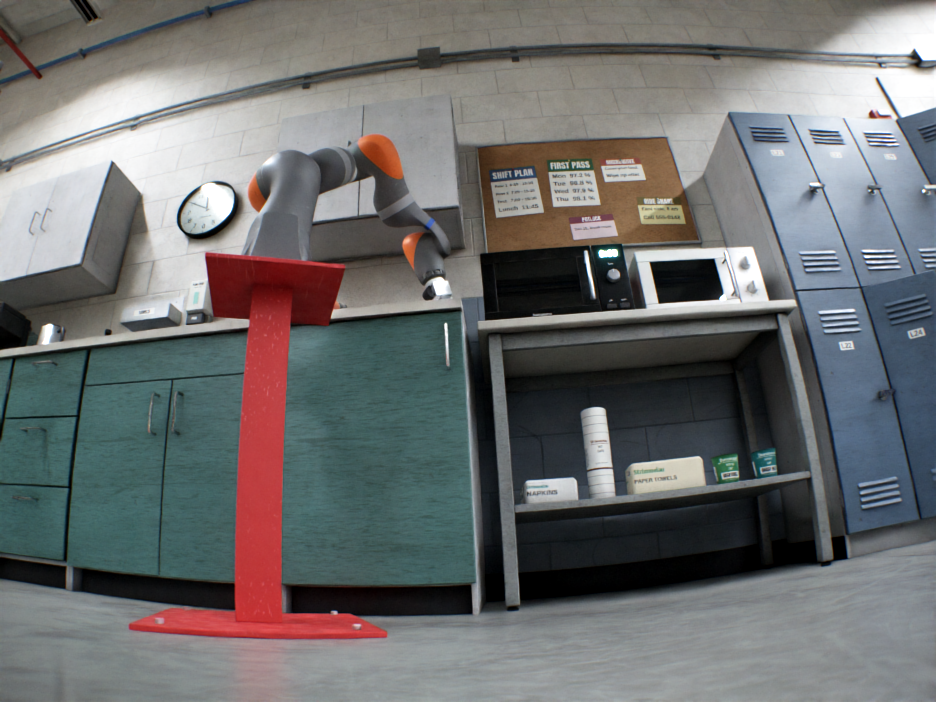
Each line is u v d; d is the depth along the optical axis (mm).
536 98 2717
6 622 696
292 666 641
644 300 1791
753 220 1972
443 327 1661
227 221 2634
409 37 3021
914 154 1863
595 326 1705
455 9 3085
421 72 2885
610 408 2105
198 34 3378
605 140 2552
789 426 1818
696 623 788
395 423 1573
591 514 1783
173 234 2685
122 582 1555
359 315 1692
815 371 1621
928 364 1483
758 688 361
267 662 659
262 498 1169
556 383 2100
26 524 1591
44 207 2505
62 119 3287
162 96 3154
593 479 1659
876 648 393
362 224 2218
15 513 1610
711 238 2313
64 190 2523
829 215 1797
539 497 1613
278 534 1152
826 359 1610
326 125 2384
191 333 1748
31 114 3404
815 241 1765
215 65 3186
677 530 1908
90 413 1708
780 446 1894
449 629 1078
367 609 1462
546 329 1718
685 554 1872
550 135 2614
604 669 549
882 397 1529
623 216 2385
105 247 2511
